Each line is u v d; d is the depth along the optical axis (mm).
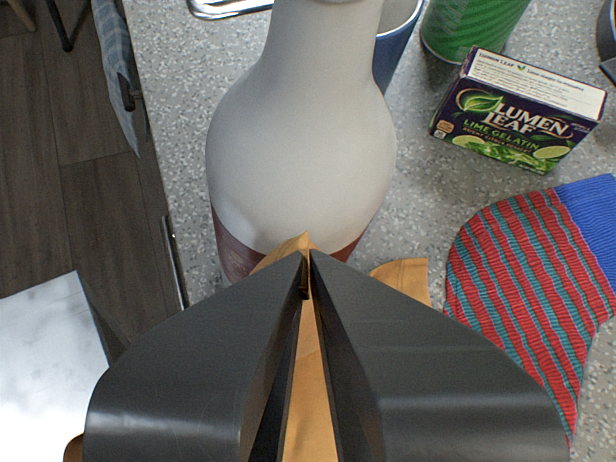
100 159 1498
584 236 405
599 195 418
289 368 119
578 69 469
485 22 429
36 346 561
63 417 534
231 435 69
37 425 532
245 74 232
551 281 393
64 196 1457
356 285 111
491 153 431
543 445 64
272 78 198
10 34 1675
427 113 456
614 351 378
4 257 1395
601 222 408
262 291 110
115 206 1442
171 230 540
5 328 569
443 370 75
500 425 66
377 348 83
